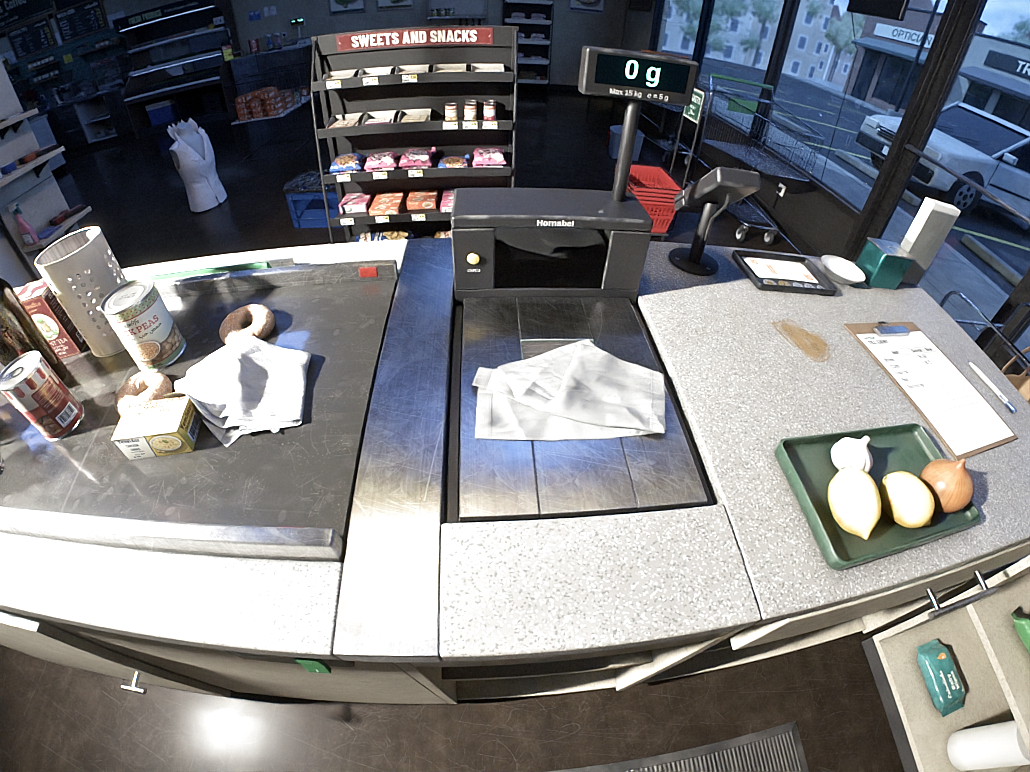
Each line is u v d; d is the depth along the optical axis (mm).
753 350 638
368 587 380
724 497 462
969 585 798
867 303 775
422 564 399
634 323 666
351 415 517
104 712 816
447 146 1955
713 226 2939
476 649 349
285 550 379
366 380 558
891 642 964
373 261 703
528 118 4848
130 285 515
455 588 386
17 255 1791
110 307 480
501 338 627
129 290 507
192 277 673
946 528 422
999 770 668
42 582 326
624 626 367
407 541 414
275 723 900
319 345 601
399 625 358
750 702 987
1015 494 459
